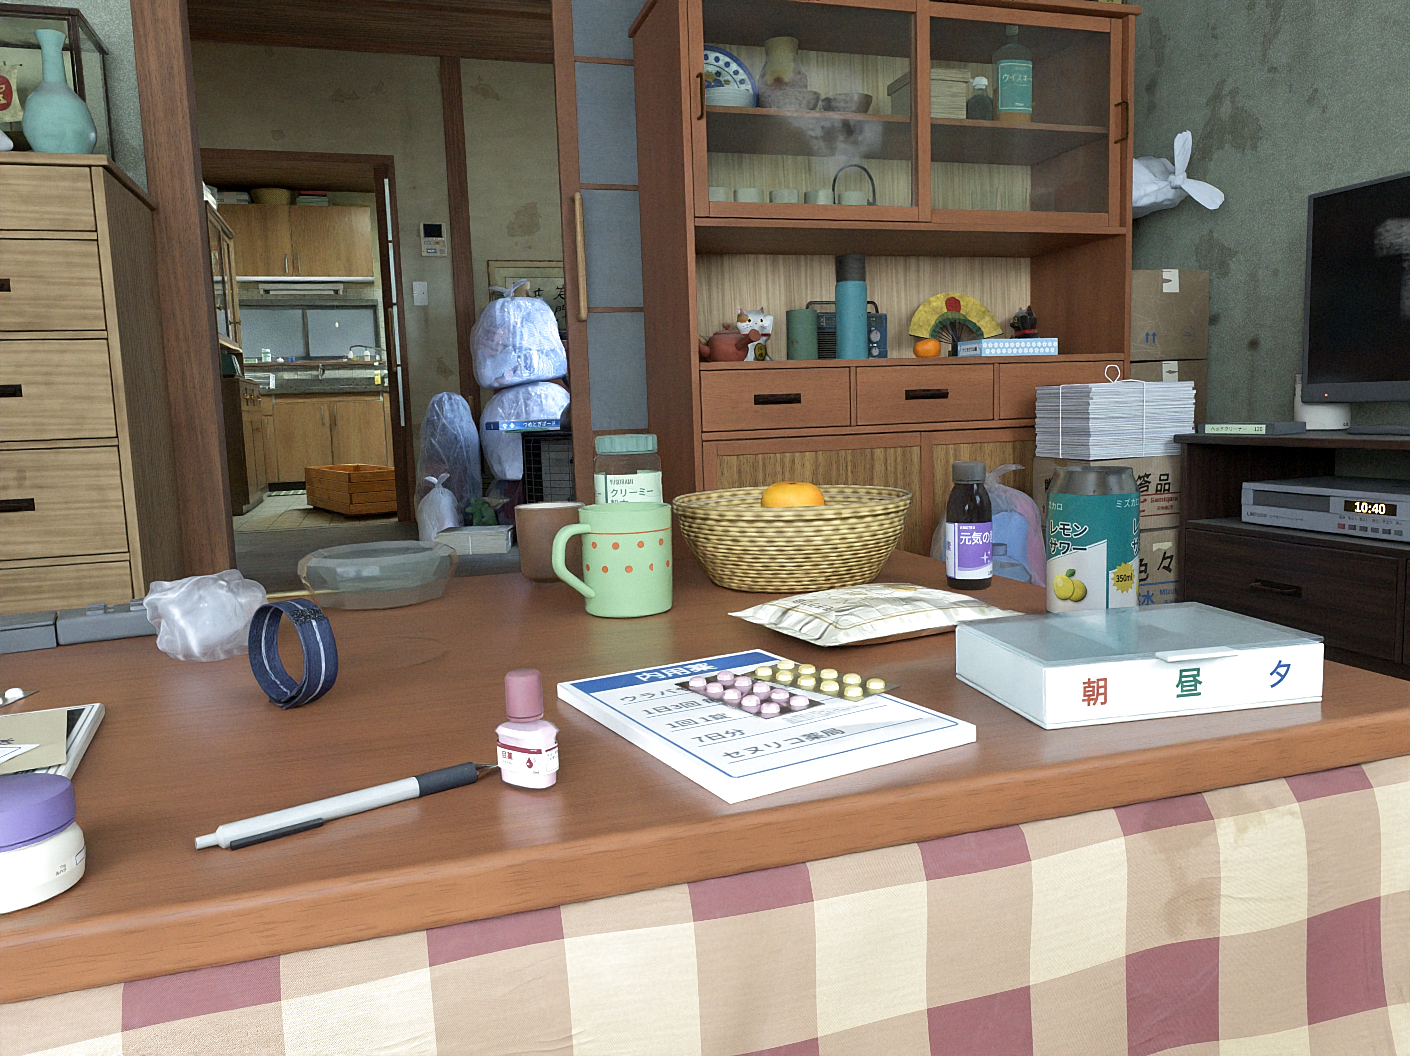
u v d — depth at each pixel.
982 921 0.480
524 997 0.419
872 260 2.894
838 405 2.461
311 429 8.103
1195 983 0.516
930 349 2.598
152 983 0.387
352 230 8.203
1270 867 0.529
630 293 2.741
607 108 2.674
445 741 0.569
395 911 0.409
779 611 0.797
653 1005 0.434
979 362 2.564
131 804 0.491
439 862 0.417
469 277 5.365
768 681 0.634
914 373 2.513
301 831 0.450
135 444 2.042
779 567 0.951
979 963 0.481
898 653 0.731
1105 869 0.503
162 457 2.283
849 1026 0.463
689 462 2.406
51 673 0.757
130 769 0.541
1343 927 0.547
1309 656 0.581
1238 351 2.761
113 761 0.554
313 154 5.088
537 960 0.423
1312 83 2.493
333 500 5.963
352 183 8.191
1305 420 2.295
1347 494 2.015
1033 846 0.494
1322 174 2.483
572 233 2.666
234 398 6.063
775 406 2.413
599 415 2.749
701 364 2.349
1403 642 1.880
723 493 1.135
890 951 0.467
